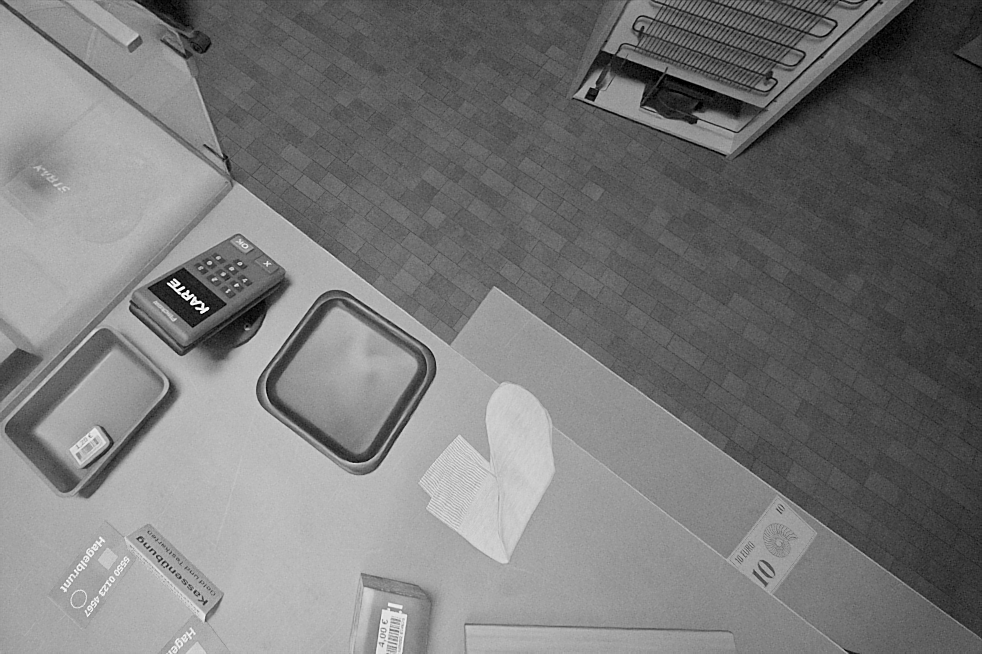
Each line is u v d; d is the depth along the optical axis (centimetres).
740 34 160.9
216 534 66.8
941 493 156.9
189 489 68.7
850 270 181.5
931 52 214.4
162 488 68.7
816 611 85.2
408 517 67.6
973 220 188.2
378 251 183.5
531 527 67.2
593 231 186.3
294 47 214.5
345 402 72.2
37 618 63.6
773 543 88.4
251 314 75.7
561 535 66.9
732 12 156.1
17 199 81.1
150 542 64.2
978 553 151.4
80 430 70.9
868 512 155.1
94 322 75.2
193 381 73.5
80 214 80.2
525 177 193.8
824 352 171.6
